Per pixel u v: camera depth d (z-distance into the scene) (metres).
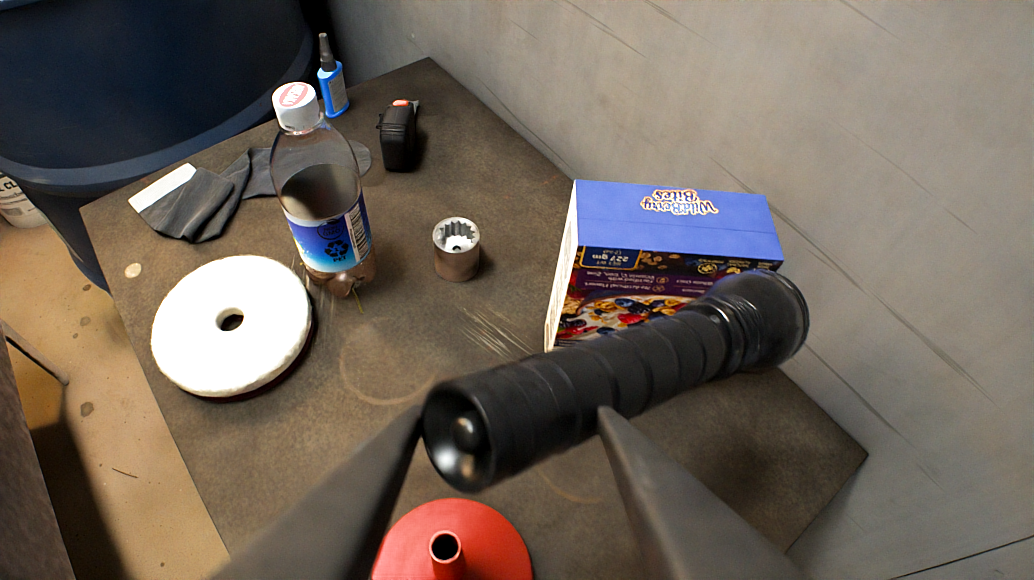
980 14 0.276
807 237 0.454
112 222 0.610
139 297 0.557
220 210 0.614
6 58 0.586
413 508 0.461
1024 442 0.370
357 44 1.004
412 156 0.682
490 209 0.648
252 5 0.744
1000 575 0.435
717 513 0.109
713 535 0.101
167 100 0.717
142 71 0.669
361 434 0.493
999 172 0.309
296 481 0.467
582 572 0.440
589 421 0.178
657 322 0.233
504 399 0.156
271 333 0.515
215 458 0.472
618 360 0.194
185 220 0.606
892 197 0.377
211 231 0.600
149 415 1.298
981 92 0.296
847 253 0.430
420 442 0.493
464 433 0.159
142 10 0.618
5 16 0.545
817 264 0.459
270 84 0.844
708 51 0.441
